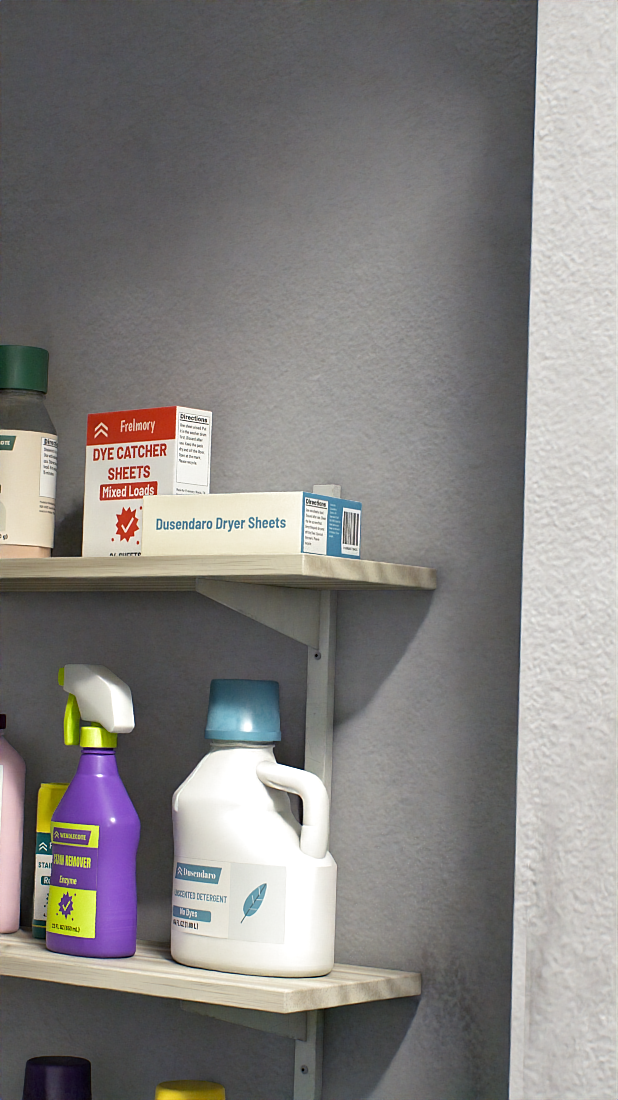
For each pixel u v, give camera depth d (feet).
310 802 6.434
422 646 6.742
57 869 6.849
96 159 7.697
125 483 7.106
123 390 7.547
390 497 6.852
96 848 6.735
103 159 7.677
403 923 6.714
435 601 6.725
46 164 7.840
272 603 6.746
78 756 7.554
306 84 7.163
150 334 7.492
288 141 7.192
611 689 5.222
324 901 6.424
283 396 7.131
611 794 5.202
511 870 6.500
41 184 7.848
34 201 7.863
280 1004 6.107
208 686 7.234
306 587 6.794
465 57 6.799
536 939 5.296
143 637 7.417
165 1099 6.525
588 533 5.288
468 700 6.630
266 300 7.201
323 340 7.050
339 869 6.870
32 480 7.214
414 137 6.892
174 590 7.253
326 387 7.030
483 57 6.759
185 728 7.280
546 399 5.383
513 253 6.645
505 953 6.493
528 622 5.370
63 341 7.732
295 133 7.177
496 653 6.583
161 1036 7.250
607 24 5.355
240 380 7.243
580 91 5.387
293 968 6.372
